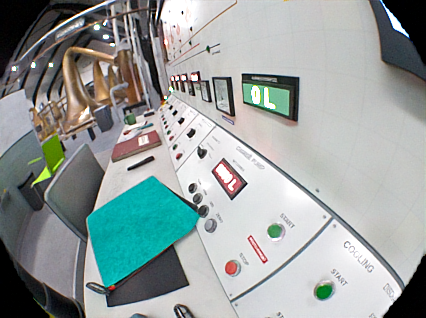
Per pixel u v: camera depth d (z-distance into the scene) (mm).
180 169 534
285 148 249
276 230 219
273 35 175
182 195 453
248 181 320
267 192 277
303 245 188
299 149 218
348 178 148
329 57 120
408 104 58
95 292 201
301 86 175
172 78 1056
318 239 177
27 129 1553
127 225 355
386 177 98
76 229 390
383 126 92
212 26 311
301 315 125
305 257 175
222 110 415
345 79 115
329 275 138
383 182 102
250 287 199
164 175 549
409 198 69
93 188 589
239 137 400
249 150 363
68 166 460
